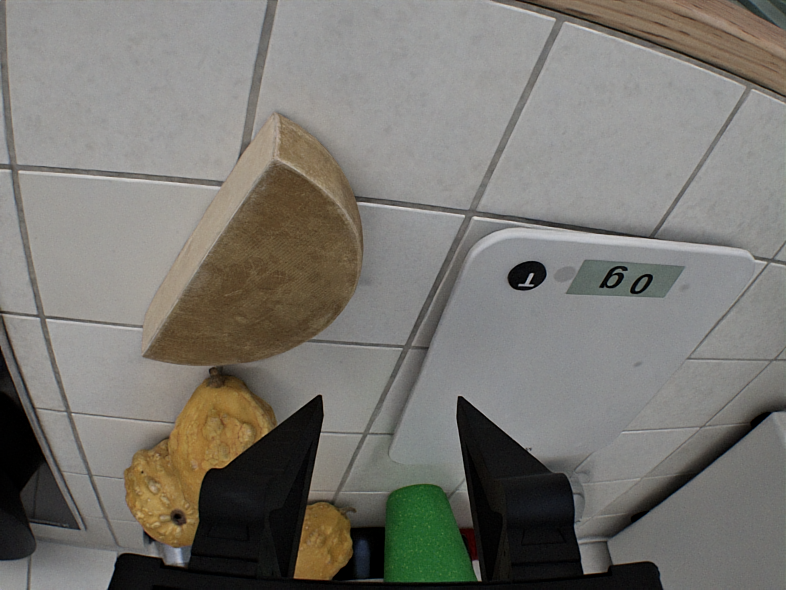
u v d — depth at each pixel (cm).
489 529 20.1
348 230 24.0
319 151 22.9
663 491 63.5
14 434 36.5
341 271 25.7
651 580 14.8
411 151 25.2
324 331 33.2
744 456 50.6
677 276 30.9
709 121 25.8
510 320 31.6
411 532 46.5
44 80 19.6
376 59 21.8
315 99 22.7
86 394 34.8
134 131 22.2
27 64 18.9
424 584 15.3
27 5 17.2
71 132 21.6
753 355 43.0
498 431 21.1
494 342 32.8
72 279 27.5
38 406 35.2
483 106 24.0
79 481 43.8
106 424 37.6
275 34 20.4
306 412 22.2
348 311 32.2
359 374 36.6
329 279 25.9
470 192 27.3
